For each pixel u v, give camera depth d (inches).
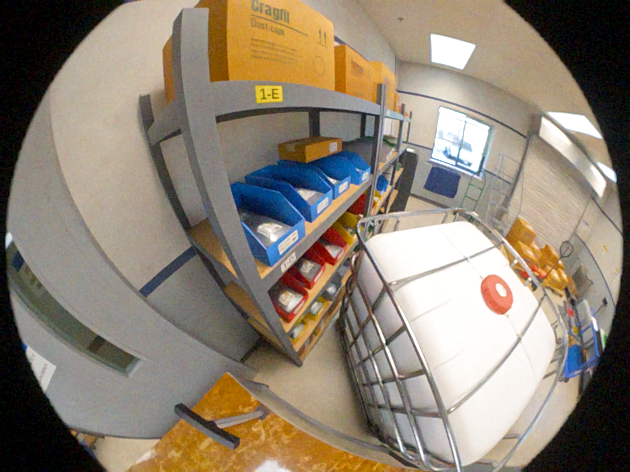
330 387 44.15
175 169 17.35
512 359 9.65
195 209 22.58
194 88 4.63
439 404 9.12
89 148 5.54
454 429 7.23
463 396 9.73
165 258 20.26
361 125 59.96
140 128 10.49
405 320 17.03
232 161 24.85
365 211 44.06
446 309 18.83
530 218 69.13
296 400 40.79
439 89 71.30
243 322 43.19
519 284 18.70
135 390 10.26
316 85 12.29
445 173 106.64
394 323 21.87
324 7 15.28
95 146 6.19
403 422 16.03
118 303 9.95
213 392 20.96
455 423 7.73
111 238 11.84
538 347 8.03
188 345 20.26
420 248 27.61
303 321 41.17
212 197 8.51
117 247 12.88
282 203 19.12
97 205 9.05
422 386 14.20
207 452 10.74
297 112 31.31
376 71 23.73
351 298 38.34
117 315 9.76
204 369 24.46
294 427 17.74
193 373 21.91
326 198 23.51
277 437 16.03
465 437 5.41
